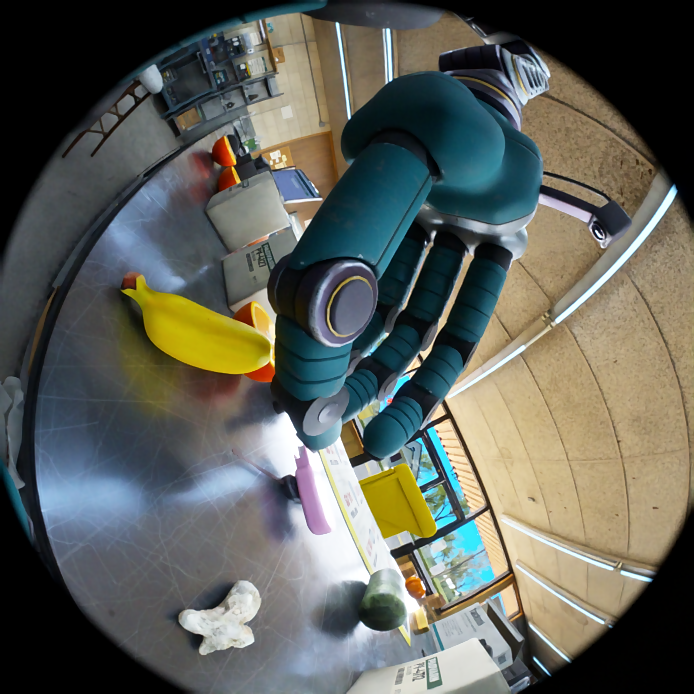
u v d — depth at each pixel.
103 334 0.054
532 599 1.496
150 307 0.076
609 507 0.655
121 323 0.066
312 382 0.089
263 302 0.242
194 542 0.059
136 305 0.079
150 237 0.094
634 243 0.299
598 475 0.842
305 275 0.069
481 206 0.082
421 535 1.327
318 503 0.164
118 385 0.058
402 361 0.154
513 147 0.054
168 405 0.088
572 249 0.740
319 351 0.081
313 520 0.154
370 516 0.513
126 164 0.598
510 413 1.988
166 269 0.113
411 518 1.438
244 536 0.093
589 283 0.697
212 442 0.113
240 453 0.131
